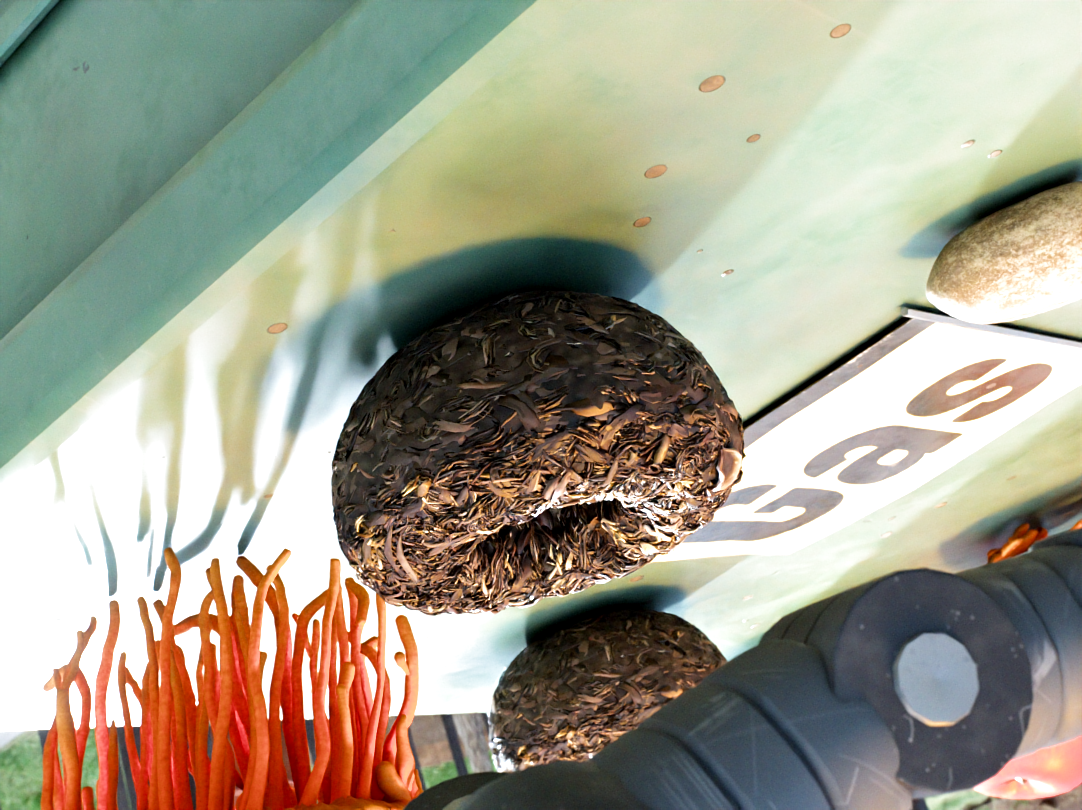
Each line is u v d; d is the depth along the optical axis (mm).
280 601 386
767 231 339
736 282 356
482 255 314
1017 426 500
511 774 174
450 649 532
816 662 176
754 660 179
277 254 293
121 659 403
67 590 398
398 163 278
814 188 329
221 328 310
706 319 368
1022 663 180
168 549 390
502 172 290
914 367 423
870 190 337
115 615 409
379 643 383
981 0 286
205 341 312
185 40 329
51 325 328
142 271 310
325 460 376
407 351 319
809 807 168
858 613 176
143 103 336
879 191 338
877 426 454
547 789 165
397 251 304
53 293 331
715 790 167
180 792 379
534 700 518
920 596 179
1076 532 194
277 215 288
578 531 354
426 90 267
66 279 329
